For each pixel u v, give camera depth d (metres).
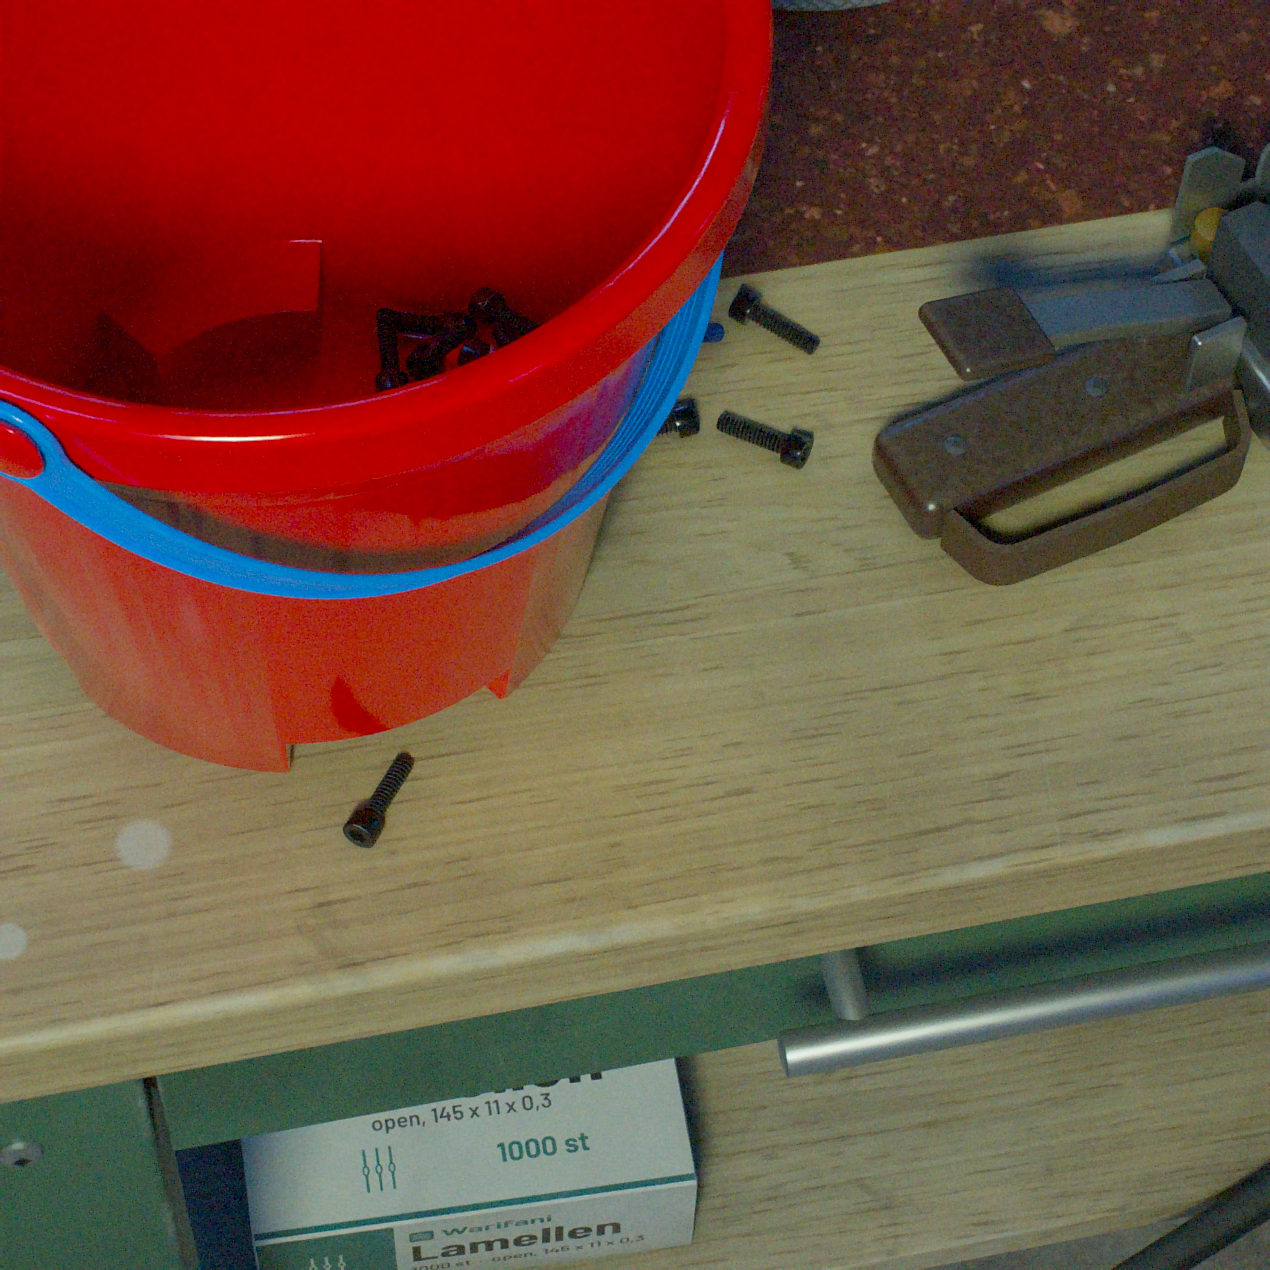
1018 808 0.813
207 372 0.866
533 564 0.761
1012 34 0.932
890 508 0.855
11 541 0.745
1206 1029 1.403
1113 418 0.851
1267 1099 1.388
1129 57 0.929
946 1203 1.362
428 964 0.790
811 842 0.808
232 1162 1.365
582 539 0.786
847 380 0.874
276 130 0.838
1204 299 0.843
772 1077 1.388
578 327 0.655
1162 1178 1.369
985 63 0.927
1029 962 0.979
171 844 0.804
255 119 0.835
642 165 0.772
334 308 0.879
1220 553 0.851
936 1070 1.391
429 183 0.844
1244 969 0.911
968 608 0.841
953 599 0.842
